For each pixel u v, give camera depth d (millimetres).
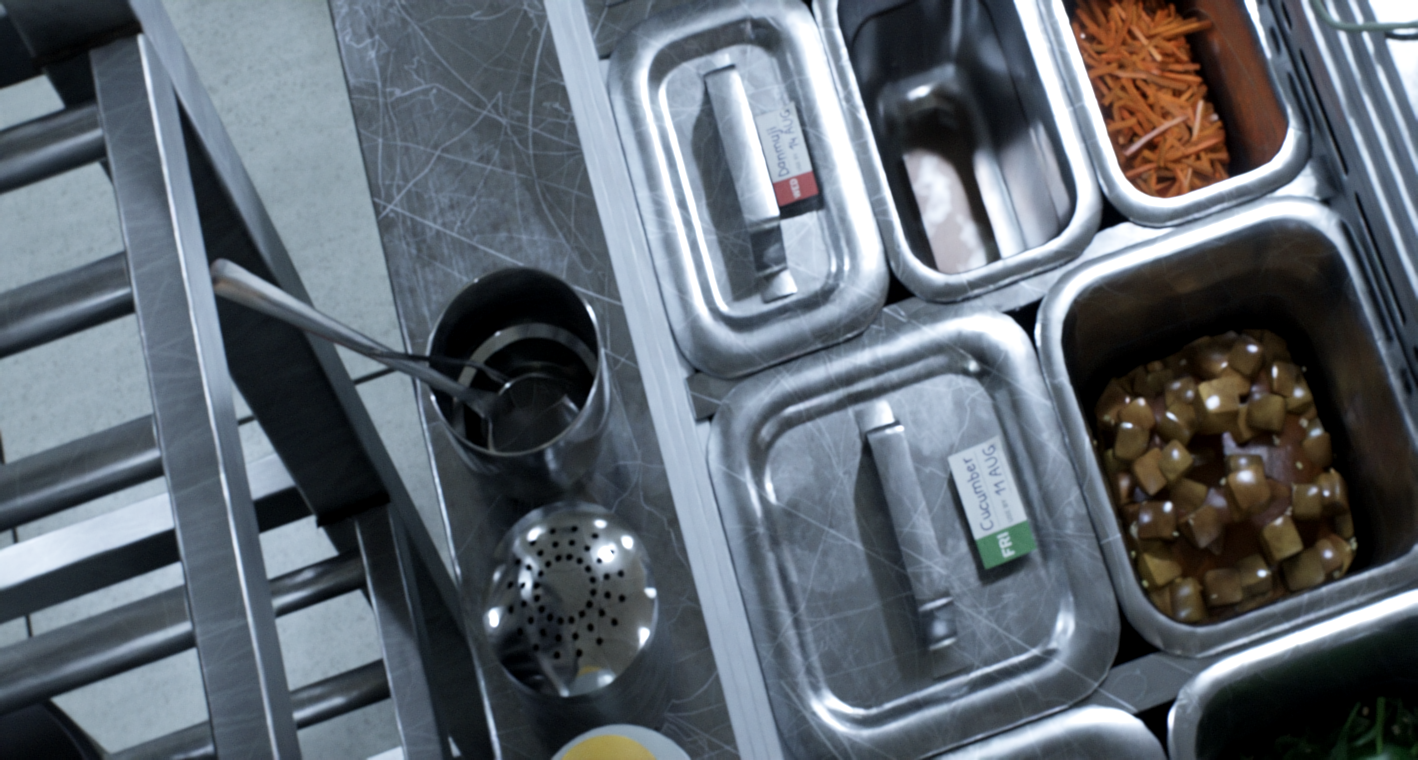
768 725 1009
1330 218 1107
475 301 975
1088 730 1033
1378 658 1065
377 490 1194
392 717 1875
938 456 1086
